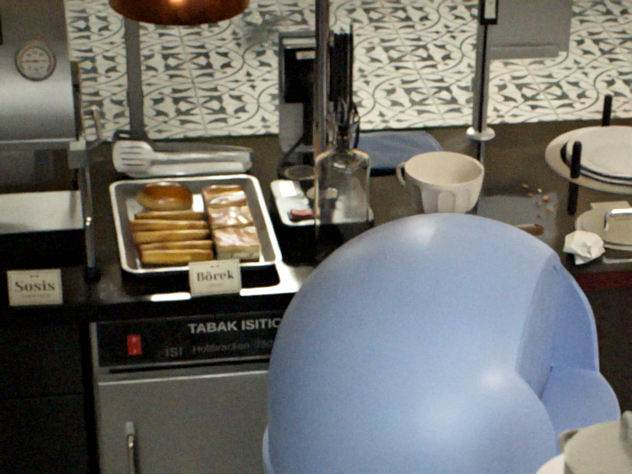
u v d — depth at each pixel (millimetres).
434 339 2184
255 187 2867
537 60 5630
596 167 3021
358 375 2200
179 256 2667
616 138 3132
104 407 2691
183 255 2668
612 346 2842
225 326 2694
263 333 2716
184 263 2674
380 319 2204
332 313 2241
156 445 2747
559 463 1532
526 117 5262
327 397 2223
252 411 2754
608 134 3135
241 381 2721
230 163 2970
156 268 2663
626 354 2856
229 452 2784
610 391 2459
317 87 2697
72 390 2663
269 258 2692
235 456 2790
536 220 2870
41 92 2458
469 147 3085
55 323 2576
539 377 2403
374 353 2195
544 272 2297
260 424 2770
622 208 2818
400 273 2228
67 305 2567
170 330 2677
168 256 2664
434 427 2184
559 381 2473
